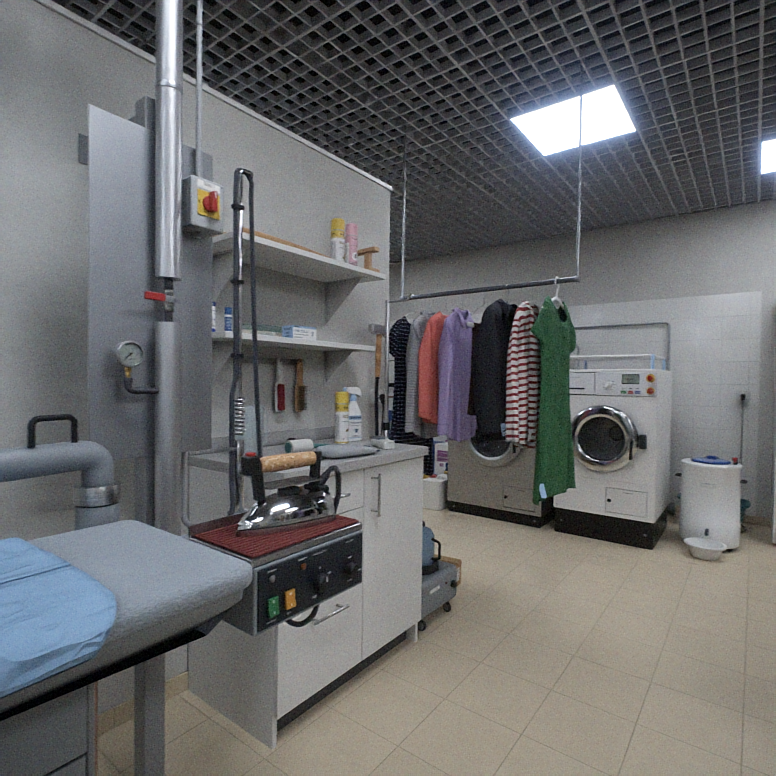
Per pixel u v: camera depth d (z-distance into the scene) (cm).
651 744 161.2
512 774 148.1
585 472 374.8
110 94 160.5
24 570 72.4
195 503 182.0
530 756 155.3
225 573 73.5
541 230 499.6
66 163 150.8
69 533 91.1
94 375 121.1
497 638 226.6
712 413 436.5
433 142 318.5
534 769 150.1
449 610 250.5
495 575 300.4
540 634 230.7
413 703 180.2
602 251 490.9
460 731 166.0
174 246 128.1
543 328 236.2
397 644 219.8
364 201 264.6
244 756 153.8
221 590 71.9
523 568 312.3
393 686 190.0
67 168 151.1
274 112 287.3
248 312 206.0
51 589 66.1
